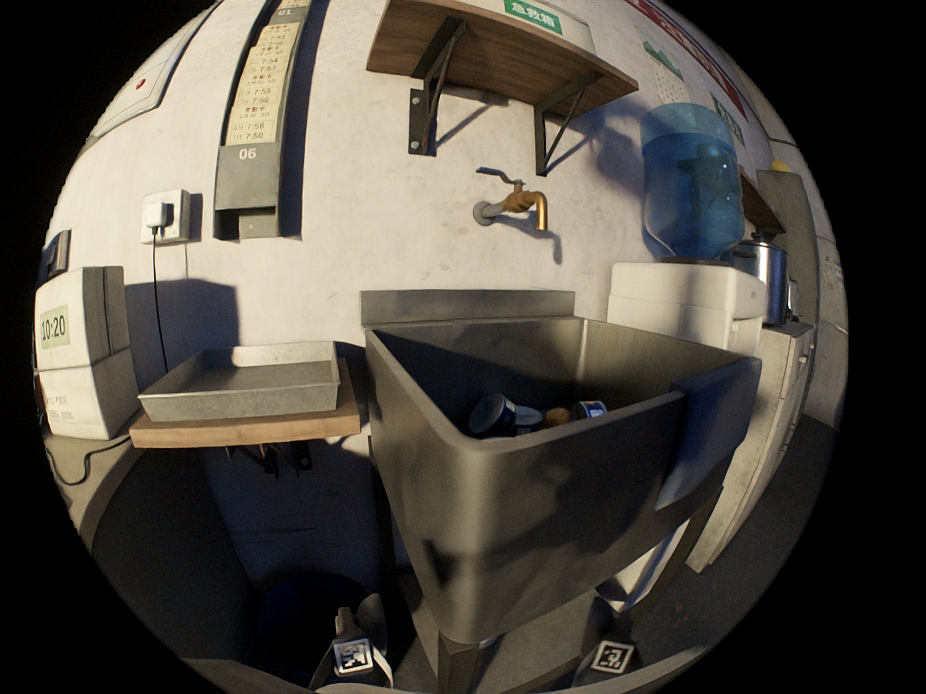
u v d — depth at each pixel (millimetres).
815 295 891
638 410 195
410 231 564
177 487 371
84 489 144
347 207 516
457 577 183
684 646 394
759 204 826
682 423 226
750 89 1142
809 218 793
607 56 626
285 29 359
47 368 173
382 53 406
